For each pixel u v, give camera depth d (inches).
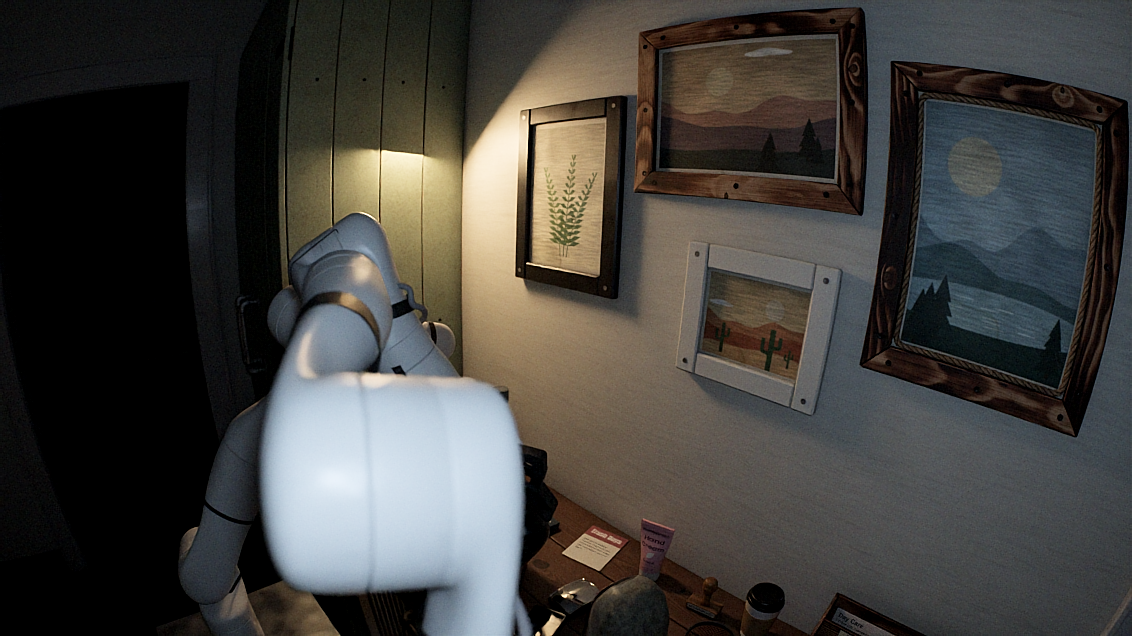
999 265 17.27
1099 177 12.00
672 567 36.24
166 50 50.26
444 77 43.98
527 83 39.43
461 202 49.64
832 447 26.19
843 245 23.81
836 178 22.94
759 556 30.99
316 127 37.12
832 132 22.43
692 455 34.13
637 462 38.21
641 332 35.68
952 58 16.52
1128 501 12.37
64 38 36.38
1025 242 15.98
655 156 31.27
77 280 140.40
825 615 24.90
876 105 20.44
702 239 30.51
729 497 32.28
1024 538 17.30
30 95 35.29
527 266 42.60
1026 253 16.05
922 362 20.90
